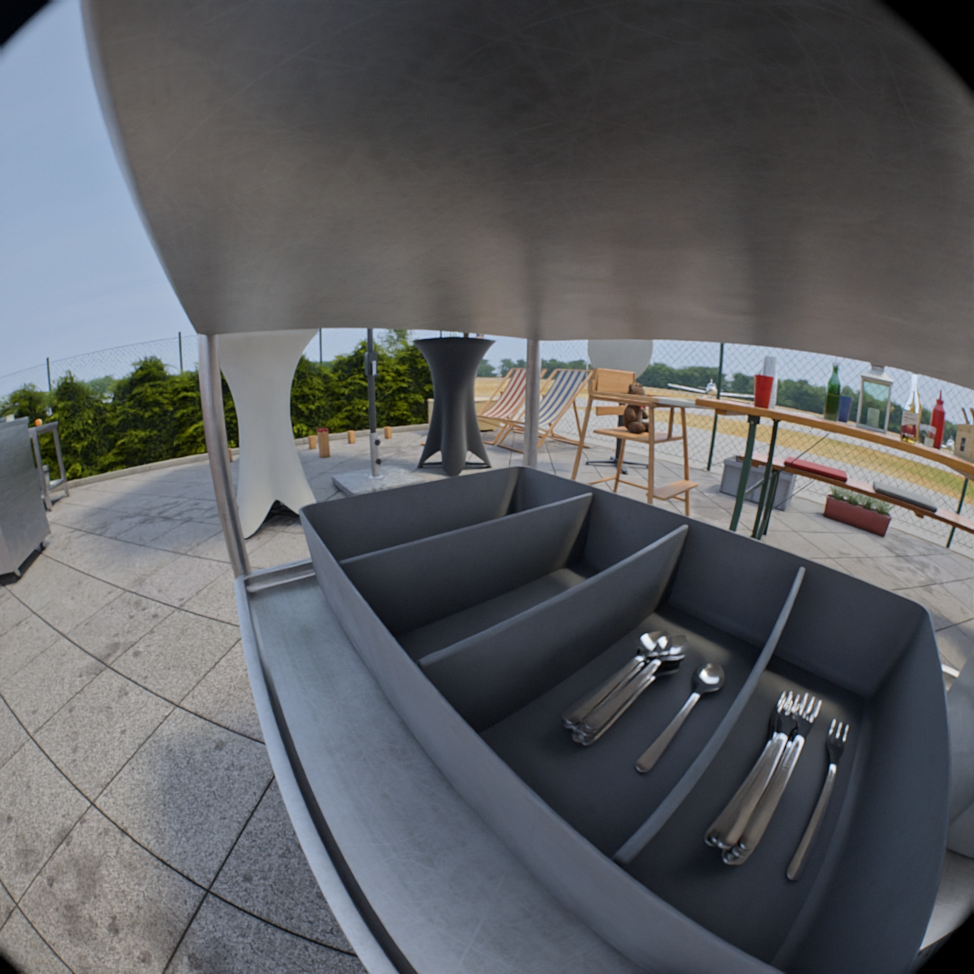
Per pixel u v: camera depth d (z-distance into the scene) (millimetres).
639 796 169
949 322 61
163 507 2273
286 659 292
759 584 288
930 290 52
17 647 707
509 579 396
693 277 148
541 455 3816
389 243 134
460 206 100
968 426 480
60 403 2738
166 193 58
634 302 227
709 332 295
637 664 261
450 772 176
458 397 2944
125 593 1218
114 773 495
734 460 2793
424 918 109
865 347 170
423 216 108
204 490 2671
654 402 1482
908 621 161
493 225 117
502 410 4628
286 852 470
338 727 230
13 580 1081
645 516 392
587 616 262
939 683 86
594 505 450
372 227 115
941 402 624
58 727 525
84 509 2188
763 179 52
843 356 229
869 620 194
